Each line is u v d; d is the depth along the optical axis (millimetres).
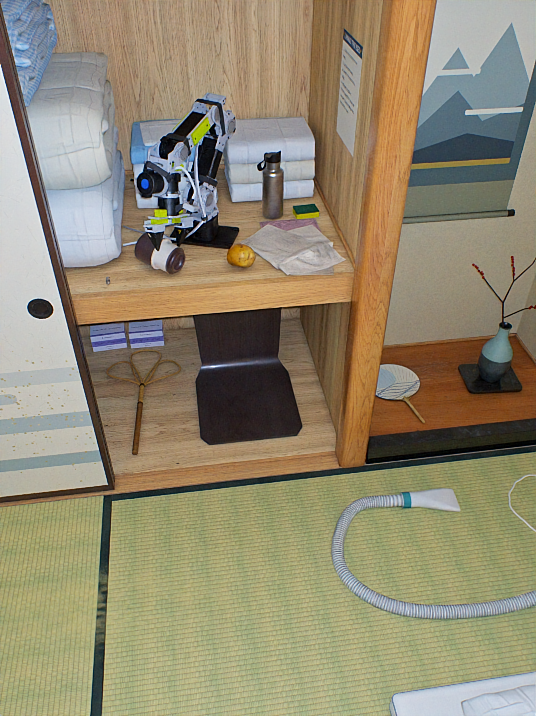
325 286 1903
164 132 2175
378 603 1896
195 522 2156
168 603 1933
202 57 2226
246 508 2200
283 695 1728
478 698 1565
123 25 2126
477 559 2045
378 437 2331
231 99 2333
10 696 1728
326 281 1891
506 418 2410
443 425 2383
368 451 2300
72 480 2192
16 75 1380
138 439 2416
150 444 2419
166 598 1945
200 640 1845
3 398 1912
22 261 1628
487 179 2276
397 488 2264
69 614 1906
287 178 2212
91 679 1762
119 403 2590
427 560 2043
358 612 1909
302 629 1869
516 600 1881
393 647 1828
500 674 1769
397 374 2598
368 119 1677
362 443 2259
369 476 2306
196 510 2194
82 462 2141
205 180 1926
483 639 1845
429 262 2483
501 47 1983
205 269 1929
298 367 2759
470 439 2338
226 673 1773
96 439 2079
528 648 1825
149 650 1823
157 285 1862
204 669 1782
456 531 2126
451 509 2171
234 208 2233
